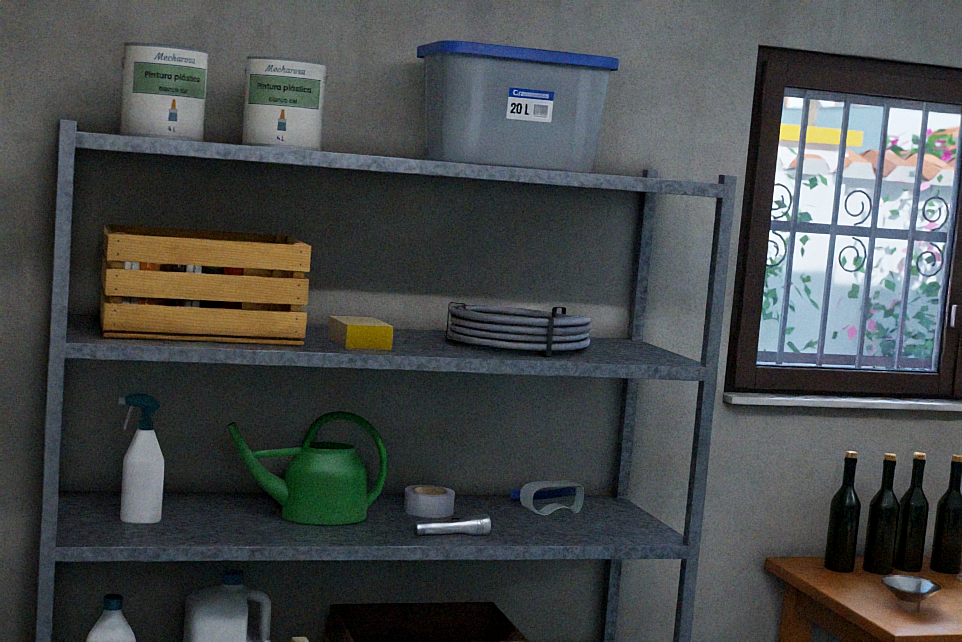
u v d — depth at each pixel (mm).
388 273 3306
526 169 2899
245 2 3135
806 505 3705
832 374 3691
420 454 3386
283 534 2946
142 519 2938
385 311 3316
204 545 2819
